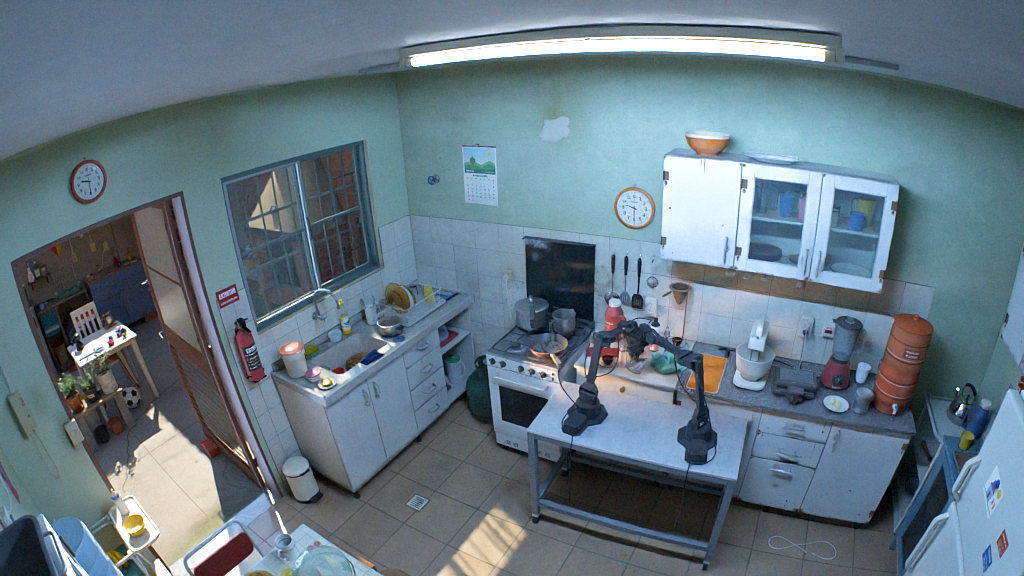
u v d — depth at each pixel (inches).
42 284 166.84
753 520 103.31
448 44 51.88
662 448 90.31
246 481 120.35
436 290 151.92
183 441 133.75
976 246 75.55
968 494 40.45
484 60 112.49
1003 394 69.42
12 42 8.15
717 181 90.45
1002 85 36.14
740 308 109.35
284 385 108.32
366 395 113.90
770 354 98.85
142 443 130.16
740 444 88.76
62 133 53.17
